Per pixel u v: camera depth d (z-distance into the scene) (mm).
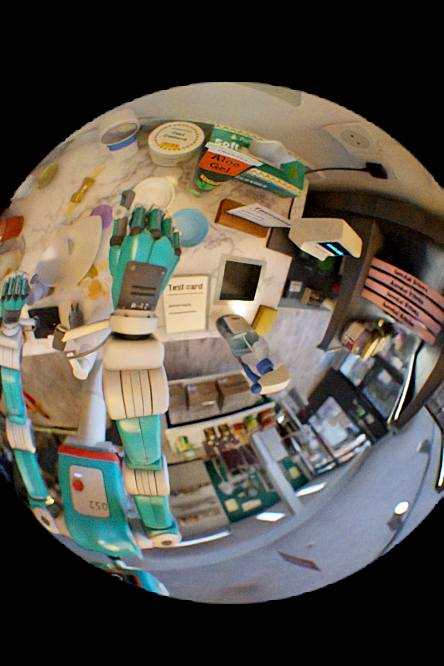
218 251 333
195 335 446
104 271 251
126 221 78
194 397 1486
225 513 2899
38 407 987
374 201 154
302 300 665
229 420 1247
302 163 174
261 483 3883
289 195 250
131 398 111
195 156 168
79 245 185
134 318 105
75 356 96
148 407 121
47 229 114
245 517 2817
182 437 1109
